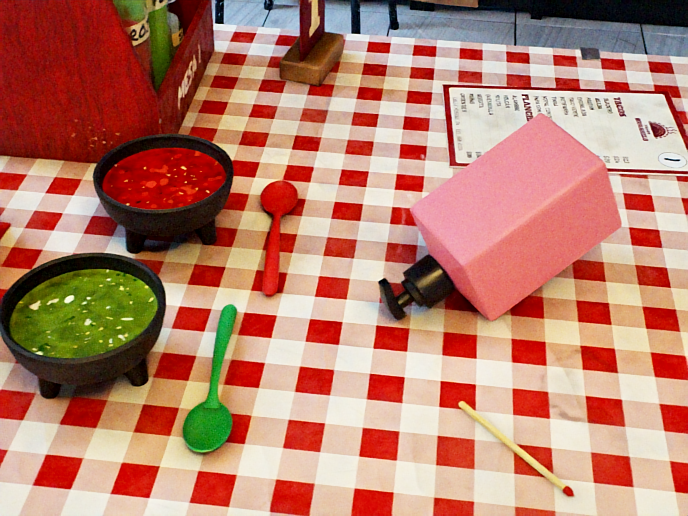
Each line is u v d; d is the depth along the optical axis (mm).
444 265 729
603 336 741
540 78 1042
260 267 796
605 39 2712
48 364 628
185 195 786
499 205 714
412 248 819
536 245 719
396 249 817
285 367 711
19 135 896
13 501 619
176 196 785
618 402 690
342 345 729
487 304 732
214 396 676
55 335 663
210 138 942
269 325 744
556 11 2792
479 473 641
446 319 753
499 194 720
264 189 865
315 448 654
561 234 725
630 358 724
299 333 738
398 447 656
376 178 896
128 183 800
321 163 913
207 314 753
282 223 842
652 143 945
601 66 1064
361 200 869
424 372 709
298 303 764
